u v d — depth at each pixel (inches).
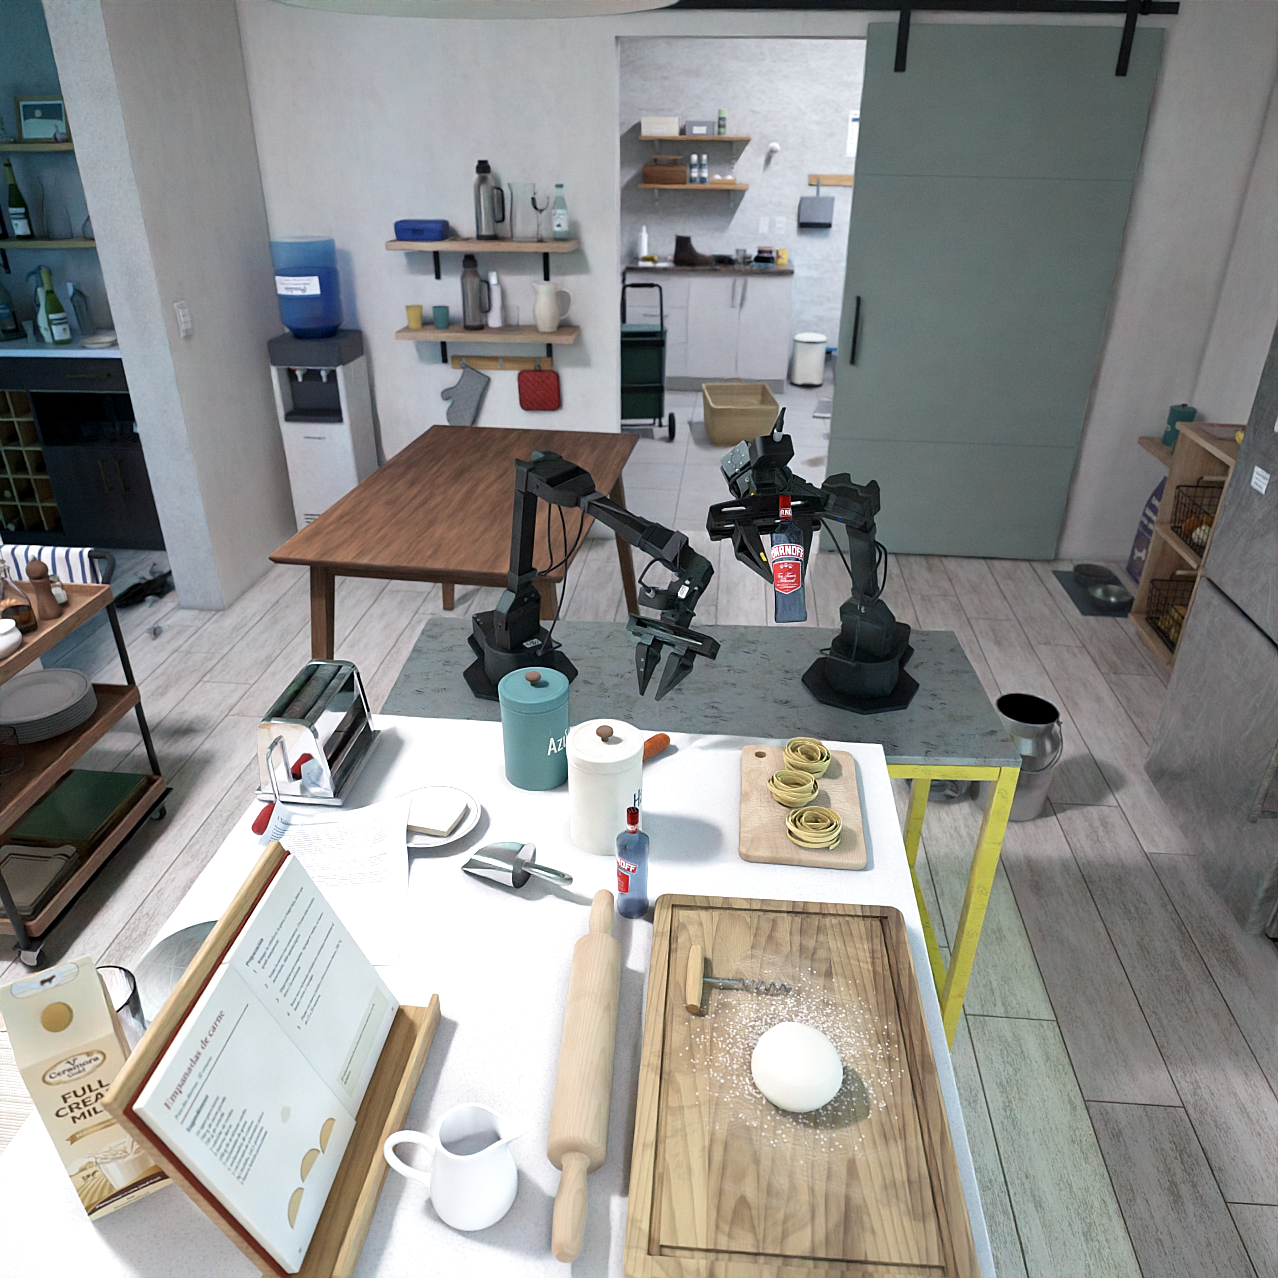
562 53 145.74
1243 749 92.35
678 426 252.29
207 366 145.50
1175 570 143.59
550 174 154.03
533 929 45.91
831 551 177.87
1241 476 95.13
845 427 166.47
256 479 163.03
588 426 173.13
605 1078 36.67
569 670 72.73
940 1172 33.86
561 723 54.30
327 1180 33.56
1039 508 169.74
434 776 56.72
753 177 276.37
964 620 153.44
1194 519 130.65
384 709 68.39
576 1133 34.15
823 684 71.08
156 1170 33.82
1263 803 85.38
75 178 161.22
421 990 42.58
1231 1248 66.28
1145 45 135.81
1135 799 112.35
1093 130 141.59
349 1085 36.36
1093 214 146.93
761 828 51.74
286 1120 32.62
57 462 167.80
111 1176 32.83
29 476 171.01
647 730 66.19
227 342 150.93
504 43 145.83
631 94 269.34
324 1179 33.44
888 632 67.69
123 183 125.34
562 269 160.81
